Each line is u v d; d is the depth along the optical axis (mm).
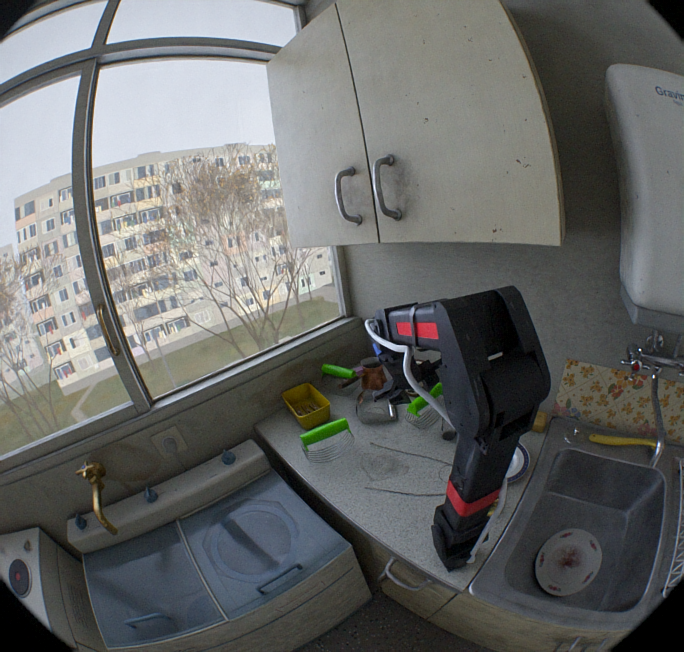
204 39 420
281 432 694
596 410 426
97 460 415
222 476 554
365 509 434
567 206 394
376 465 544
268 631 285
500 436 186
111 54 272
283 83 508
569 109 296
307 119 499
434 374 531
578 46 188
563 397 499
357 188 472
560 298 467
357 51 340
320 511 710
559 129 337
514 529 302
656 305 197
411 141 357
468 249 613
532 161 242
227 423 681
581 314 434
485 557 271
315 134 499
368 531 384
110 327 462
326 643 445
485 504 229
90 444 411
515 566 307
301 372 838
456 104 279
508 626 173
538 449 454
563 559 254
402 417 687
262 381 746
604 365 403
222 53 504
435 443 572
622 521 236
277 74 510
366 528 391
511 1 217
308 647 422
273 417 762
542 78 302
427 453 548
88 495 374
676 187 118
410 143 359
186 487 505
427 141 338
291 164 592
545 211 254
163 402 587
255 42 521
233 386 693
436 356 795
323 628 454
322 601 395
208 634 182
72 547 268
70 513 312
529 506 334
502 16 154
